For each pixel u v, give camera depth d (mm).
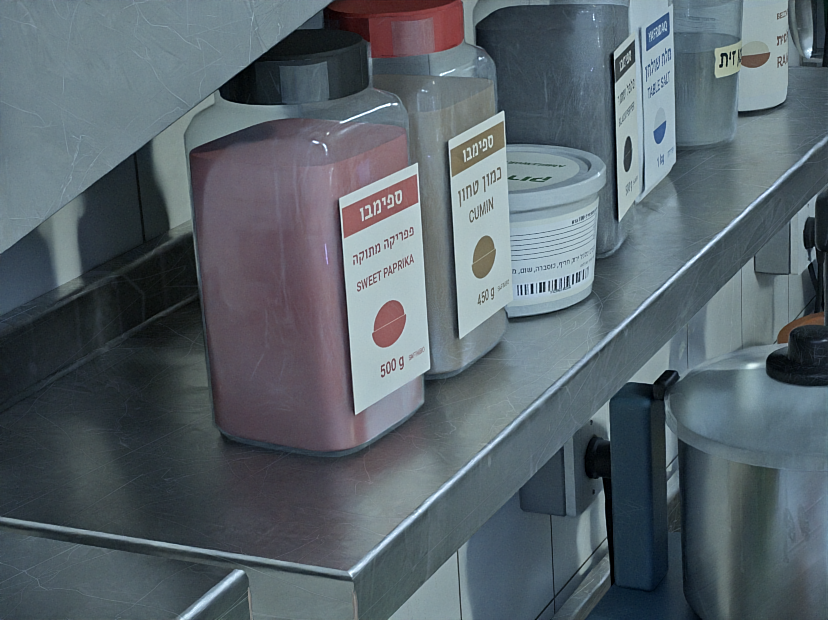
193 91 877
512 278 1112
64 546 771
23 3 902
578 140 1198
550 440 1014
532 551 1790
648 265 1204
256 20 852
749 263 2345
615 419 1579
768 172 1393
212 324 955
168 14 870
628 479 1591
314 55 902
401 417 977
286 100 905
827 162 1481
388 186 936
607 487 1748
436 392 1020
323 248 910
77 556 761
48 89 911
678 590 1619
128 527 883
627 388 1593
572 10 1238
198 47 869
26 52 910
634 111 1251
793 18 2249
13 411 1031
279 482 921
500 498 961
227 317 947
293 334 928
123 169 1153
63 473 947
